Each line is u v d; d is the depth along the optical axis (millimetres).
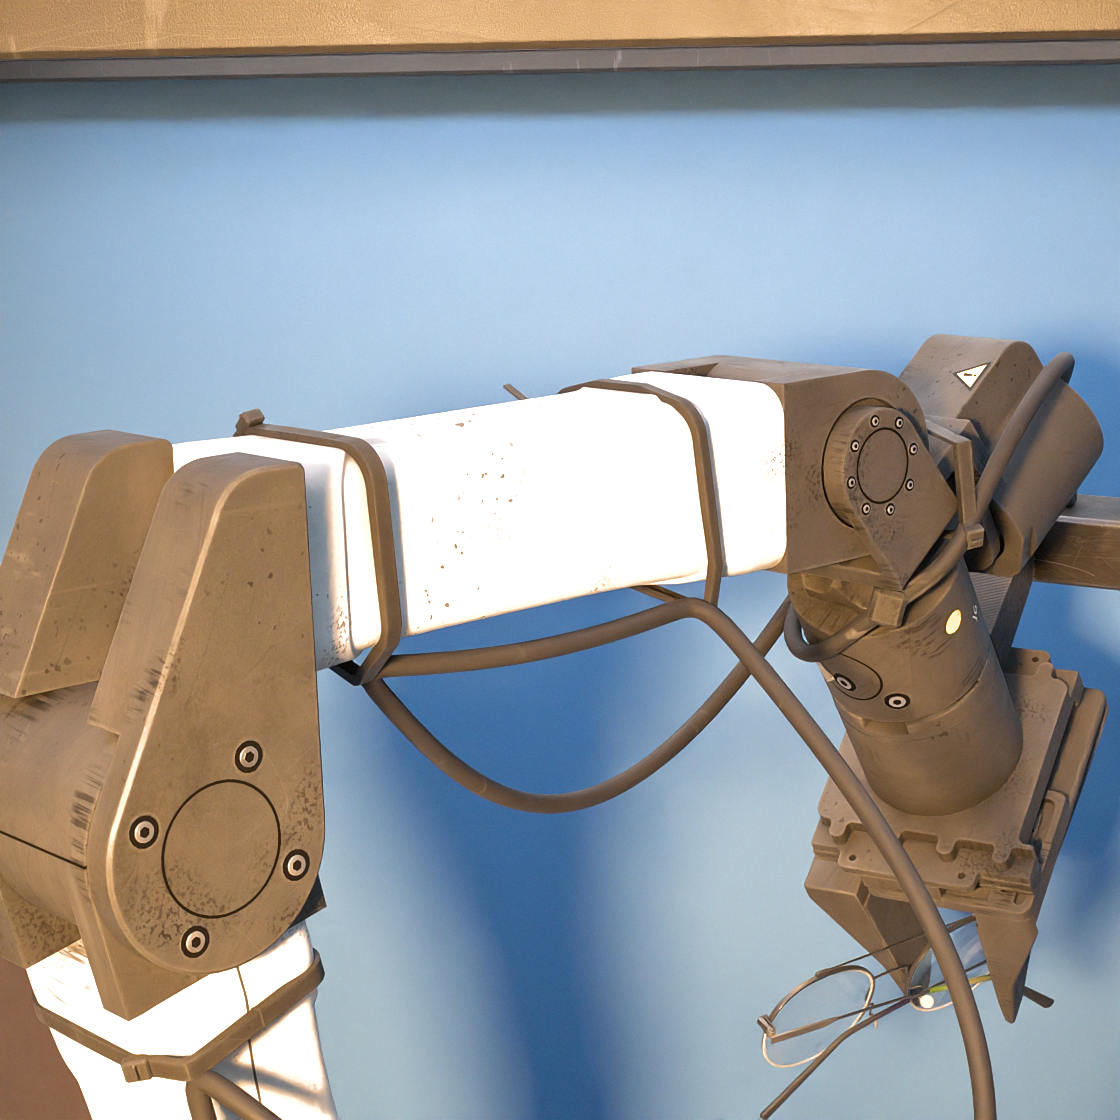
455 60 1073
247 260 1150
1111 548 891
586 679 1152
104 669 610
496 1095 1199
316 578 632
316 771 624
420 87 1119
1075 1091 1138
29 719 636
